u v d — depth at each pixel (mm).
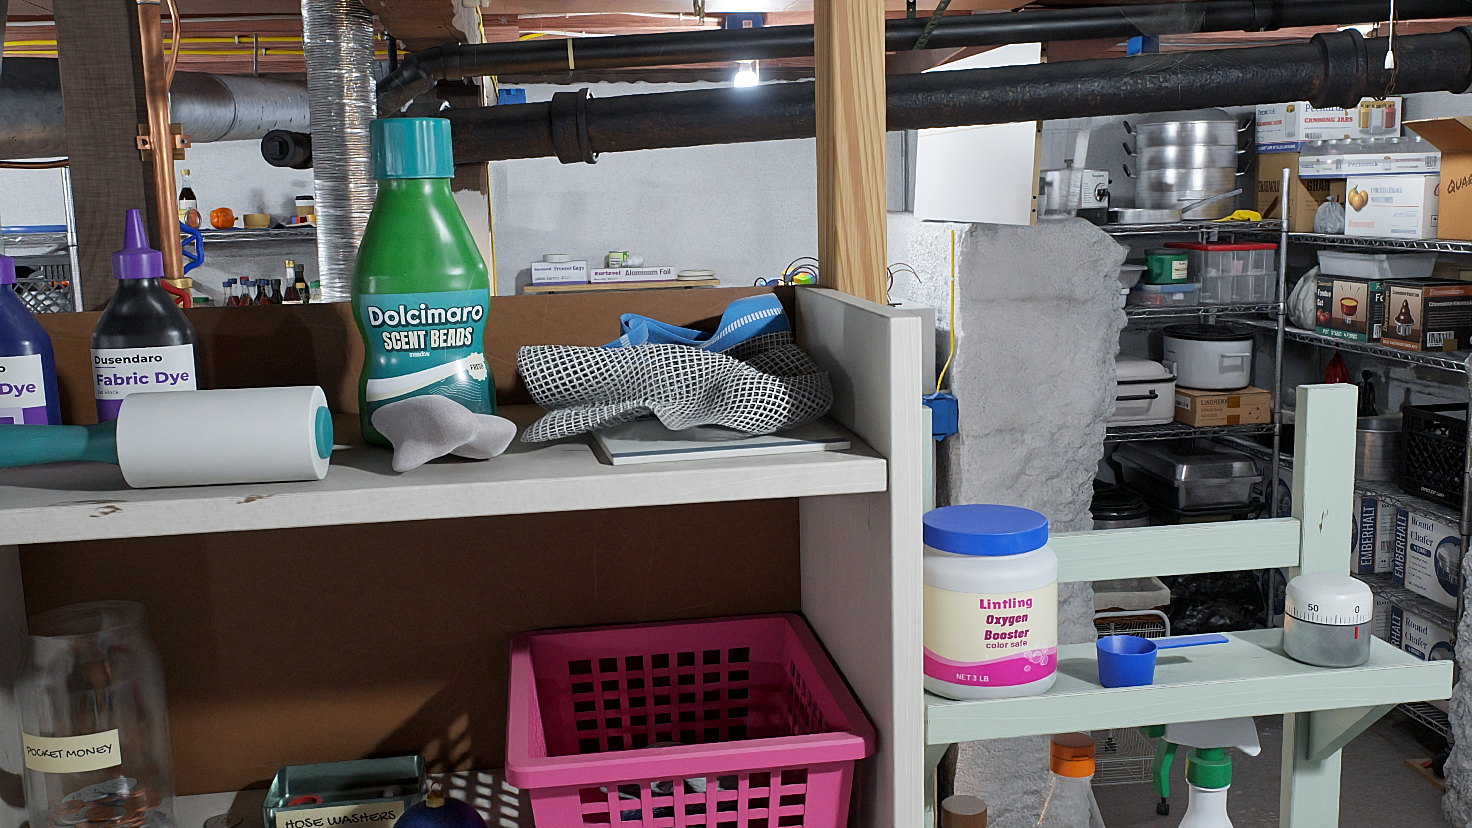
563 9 3229
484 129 2792
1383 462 4490
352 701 1012
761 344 1017
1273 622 5065
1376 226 4334
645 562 1029
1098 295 3428
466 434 745
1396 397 5064
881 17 935
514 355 991
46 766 875
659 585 1034
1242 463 4897
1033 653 975
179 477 726
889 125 2750
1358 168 4507
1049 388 3439
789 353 904
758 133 2767
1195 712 979
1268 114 4931
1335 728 1106
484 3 2358
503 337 987
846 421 863
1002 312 3379
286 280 4990
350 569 997
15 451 720
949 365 3579
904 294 4248
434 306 822
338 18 2258
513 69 2524
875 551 804
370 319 820
